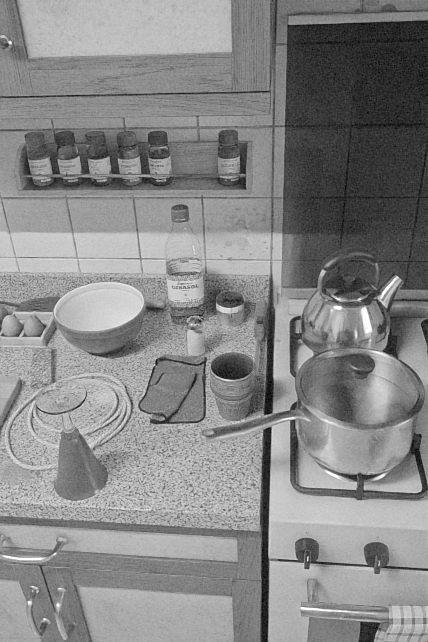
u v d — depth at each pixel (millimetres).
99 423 1122
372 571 991
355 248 1155
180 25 841
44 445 1091
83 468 975
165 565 1079
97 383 1214
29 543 1096
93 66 878
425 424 1106
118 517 984
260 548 1023
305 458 1054
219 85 875
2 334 1343
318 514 958
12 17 852
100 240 1410
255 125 1224
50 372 1238
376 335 1180
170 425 1117
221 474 1018
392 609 958
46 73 891
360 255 1152
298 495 990
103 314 1371
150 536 1047
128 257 1428
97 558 1089
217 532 1011
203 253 1401
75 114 924
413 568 995
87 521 1031
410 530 933
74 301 1339
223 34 842
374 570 948
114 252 1424
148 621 1202
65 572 1124
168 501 977
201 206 1338
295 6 1097
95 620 1221
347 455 939
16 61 885
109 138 1271
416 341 1307
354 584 1015
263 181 1289
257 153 1256
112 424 1127
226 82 871
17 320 1335
